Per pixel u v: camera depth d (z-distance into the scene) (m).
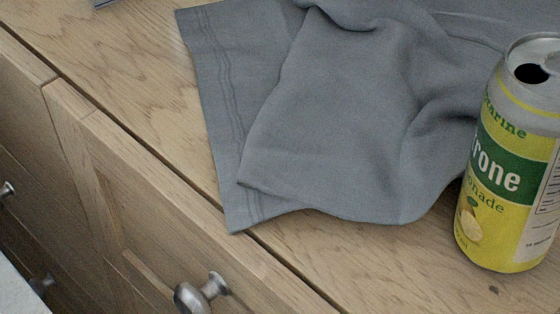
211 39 0.594
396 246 0.467
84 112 0.551
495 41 0.557
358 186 0.477
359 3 0.563
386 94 0.508
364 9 0.564
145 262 0.657
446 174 0.454
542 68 0.357
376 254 0.463
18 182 0.833
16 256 1.174
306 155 0.489
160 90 0.563
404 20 0.564
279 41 0.594
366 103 0.511
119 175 0.546
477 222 0.422
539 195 0.386
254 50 0.579
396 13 0.564
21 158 0.754
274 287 0.451
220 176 0.493
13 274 0.504
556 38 0.375
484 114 0.380
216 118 0.539
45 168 0.702
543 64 0.358
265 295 0.462
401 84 0.512
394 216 0.465
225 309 0.563
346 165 0.487
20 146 0.728
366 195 0.473
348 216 0.463
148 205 0.535
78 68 0.581
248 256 0.466
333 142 0.499
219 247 0.475
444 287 0.447
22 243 1.052
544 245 0.427
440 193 0.451
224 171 0.494
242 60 0.563
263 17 0.614
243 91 0.557
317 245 0.469
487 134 0.381
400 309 0.438
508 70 0.356
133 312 0.768
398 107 0.508
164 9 0.627
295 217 0.483
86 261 0.799
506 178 0.385
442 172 0.459
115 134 0.536
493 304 0.439
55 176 0.691
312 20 0.580
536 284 0.448
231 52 0.567
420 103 0.529
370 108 0.512
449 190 0.496
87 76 0.575
